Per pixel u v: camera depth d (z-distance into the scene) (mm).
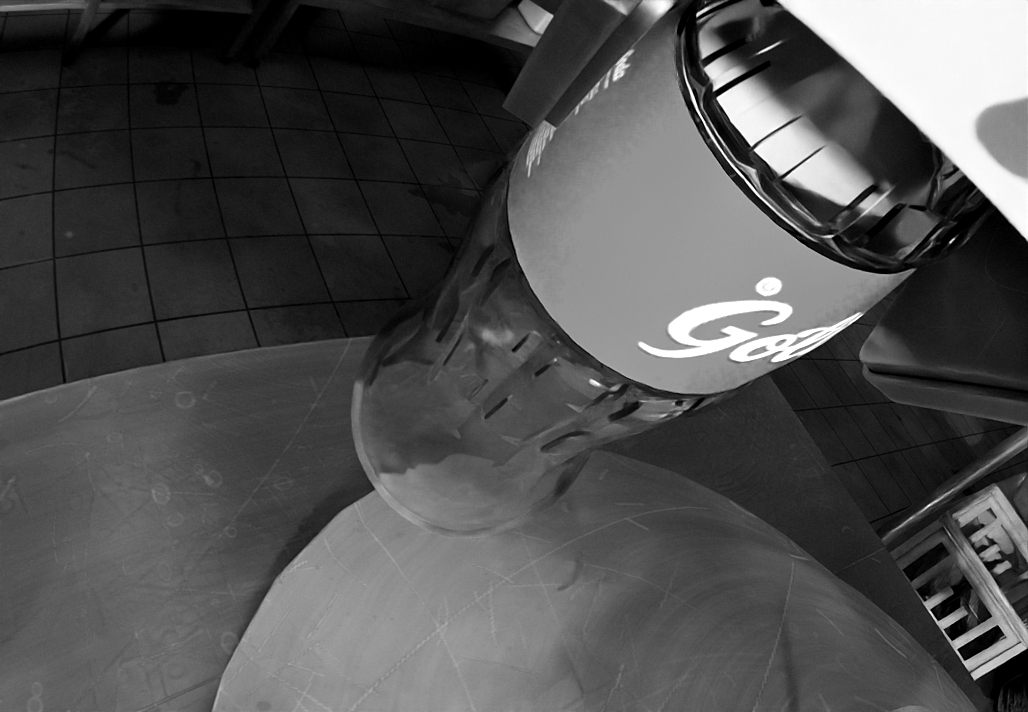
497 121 1929
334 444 205
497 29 1713
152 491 146
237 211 1045
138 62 811
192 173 952
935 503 1839
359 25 1535
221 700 142
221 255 994
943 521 1880
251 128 1111
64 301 676
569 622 192
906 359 96
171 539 148
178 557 149
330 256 1232
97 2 553
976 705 460
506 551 205
